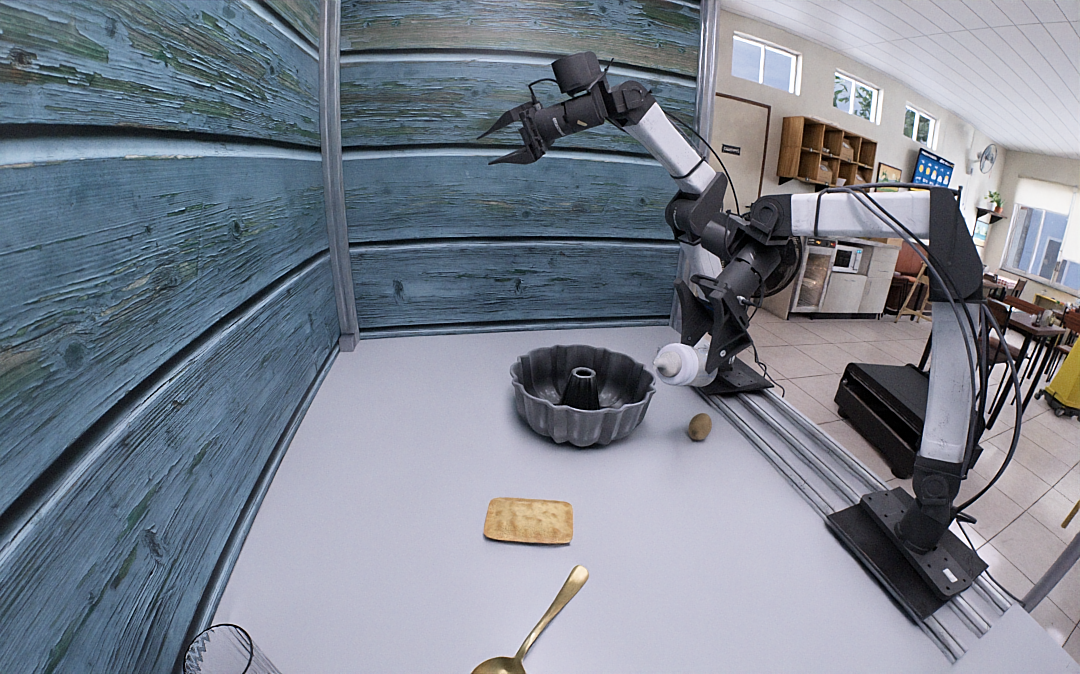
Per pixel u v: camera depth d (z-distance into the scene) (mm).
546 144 646
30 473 153
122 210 252
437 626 377
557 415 621
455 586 426
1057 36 1162
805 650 335
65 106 166
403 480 584
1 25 91
